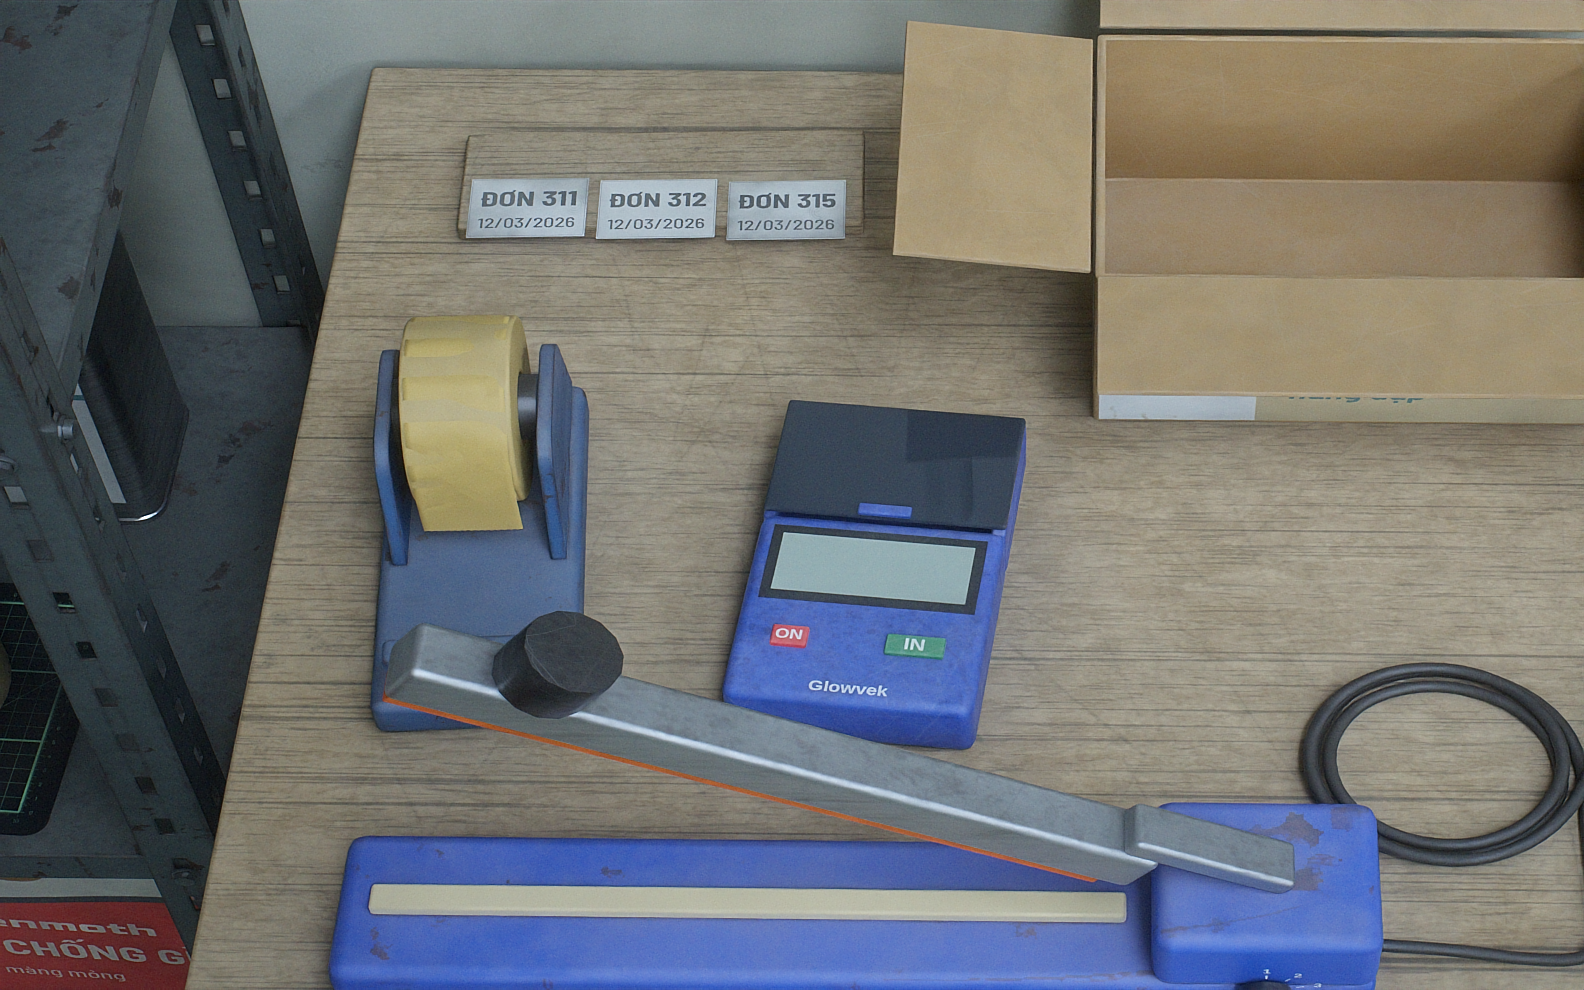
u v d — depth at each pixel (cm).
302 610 171.9
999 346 183.1
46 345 157.9
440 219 189.3
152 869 193.2
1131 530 175.0
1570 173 189.1
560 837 163.2
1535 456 178.0
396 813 164.1
